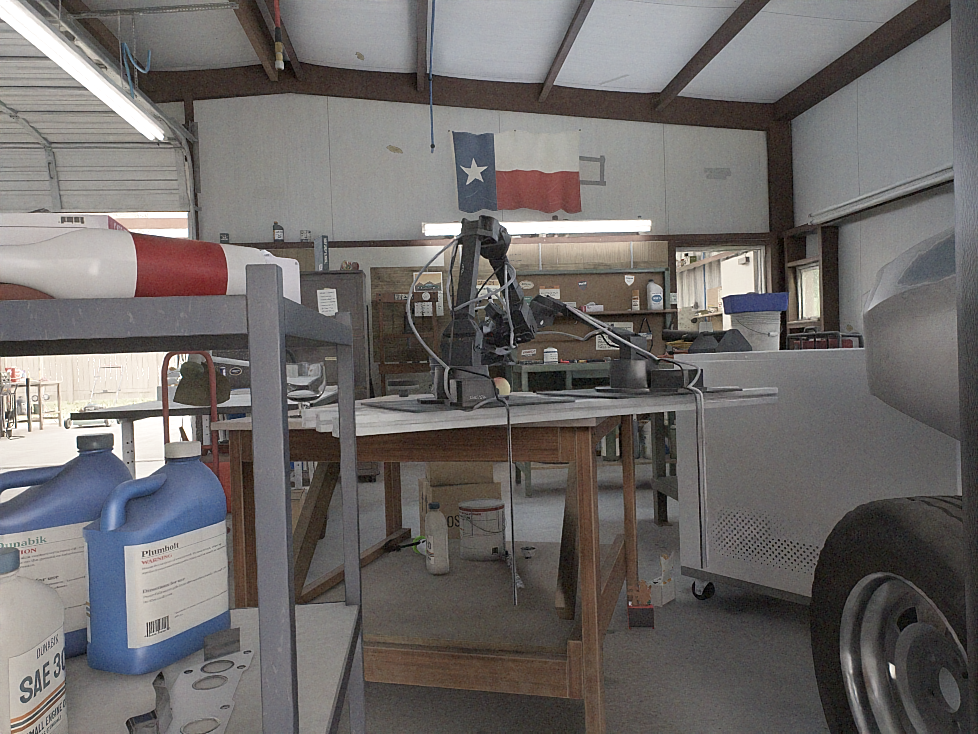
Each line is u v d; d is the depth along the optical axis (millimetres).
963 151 231
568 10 6595
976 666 234
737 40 6990
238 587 2091
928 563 1263
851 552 1491
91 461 1113
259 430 611
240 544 2086
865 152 7258
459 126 8350
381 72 8152
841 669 1567
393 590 2409
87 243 720
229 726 849
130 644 992
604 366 5122
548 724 1983
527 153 8347
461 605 2241
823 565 1594
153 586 1004
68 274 711
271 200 8160
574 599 1995
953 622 1223
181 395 3436
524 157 8349
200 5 6267
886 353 1813
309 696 916
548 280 5643
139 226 11406
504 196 8329
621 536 2873
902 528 1333
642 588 2650
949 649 1371
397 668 1973
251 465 2126
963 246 232
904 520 1336
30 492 1086
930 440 2198
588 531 1836
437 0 6513
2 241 914
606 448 5271
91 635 1017
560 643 1922
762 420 2620
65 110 6927
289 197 8176
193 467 1108
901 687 1472
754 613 2754
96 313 599
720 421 2754
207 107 8087
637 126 8546
